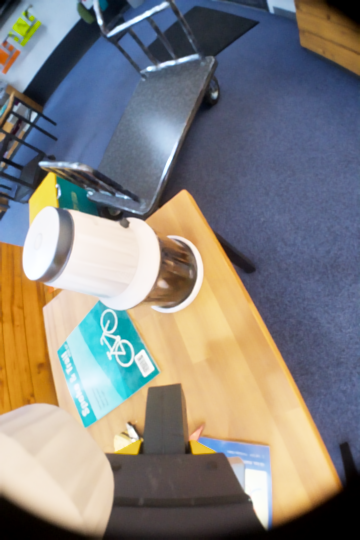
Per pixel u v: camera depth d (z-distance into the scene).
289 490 0.204
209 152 1.298
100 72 2.657
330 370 0.731
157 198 1.076
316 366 0.765
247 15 1.388
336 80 0.923
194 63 1.152
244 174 1.136
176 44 1.801
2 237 3.308
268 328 0.909
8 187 3.592
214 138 1.300
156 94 1.277
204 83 1.073
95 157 2.061
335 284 0.796
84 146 2.266
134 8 2.828
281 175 1.020
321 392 0.727
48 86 3.679
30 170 2.626
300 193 0.951
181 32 1.818
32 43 2.921
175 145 1.074
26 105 2.625
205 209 1.227
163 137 1.139
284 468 0.218
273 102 1.119
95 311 0.473
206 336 0.327
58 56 3.296
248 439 0.254
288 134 1.036
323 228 0.866
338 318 0.762
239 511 0.054
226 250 0.621
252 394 0.269
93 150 2.122
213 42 1.517
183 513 0.056
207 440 0.278
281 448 0.229
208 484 0.073
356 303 0.736
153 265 0.253
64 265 0.185
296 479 0.205
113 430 0.381
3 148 2.107
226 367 0.298
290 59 1.103
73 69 3.519
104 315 0.454
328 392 0.713
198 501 0.062
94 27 3.104
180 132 1.076
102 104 2.303
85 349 0.466
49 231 0.186
